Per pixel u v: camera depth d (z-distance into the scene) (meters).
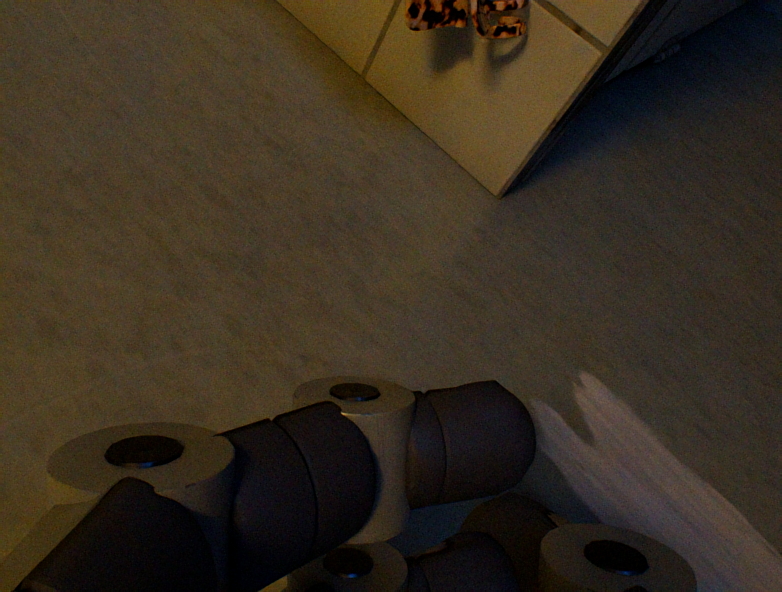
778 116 0.626
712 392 0.339
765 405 0.347
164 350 0.246
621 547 0.123
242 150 0.332
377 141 0.377
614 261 0.383
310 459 0.097
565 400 0.300
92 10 0.362
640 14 0.302
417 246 0.332
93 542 0.064
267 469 0.091
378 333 0.287
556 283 0.351
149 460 0.083
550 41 0.328
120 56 0.345
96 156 0.295
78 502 0.076
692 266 0.408
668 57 0.624
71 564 0.060
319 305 0.285
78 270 0.255
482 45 0.353
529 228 0.374
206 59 0.370
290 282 0.288
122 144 0.306
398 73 0.394
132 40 0.358
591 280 0.363
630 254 0.393
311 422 0.102
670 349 0.349
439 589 0.118
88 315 0.244
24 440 0.209
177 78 0.350
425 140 0.394
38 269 0.249
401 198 0.351
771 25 0.820
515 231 0.368
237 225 0.298
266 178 0.325
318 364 0.266
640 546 0.124
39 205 0.268
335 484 0.098
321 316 0.282
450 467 0.114
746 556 0.278
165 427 0.095
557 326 0.330
